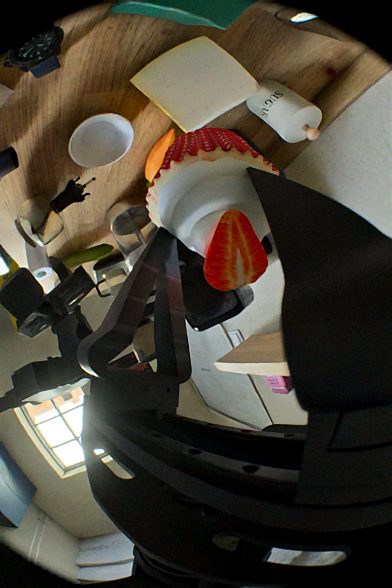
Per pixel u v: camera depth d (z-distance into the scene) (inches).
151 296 21.29
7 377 47.55
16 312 6.24
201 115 5.36
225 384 47.00
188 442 2.33
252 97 6.87
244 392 40.13
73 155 6.39
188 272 18.94
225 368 25.10
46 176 7.18
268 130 11.14
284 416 30.17
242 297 16.72
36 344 56.76
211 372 51.18
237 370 22.58
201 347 49.85
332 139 9.11
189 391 72.96
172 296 3.68
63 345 7.96
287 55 3.20
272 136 12.05
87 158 7.40
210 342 44.19
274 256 19.01
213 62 3.29
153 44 2.53
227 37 2.41
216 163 2.32
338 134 8.36
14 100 1.99
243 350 25.37
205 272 3.01
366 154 7.44
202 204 2.58
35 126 4.05
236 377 40.49
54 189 8.40
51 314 8.14
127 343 2.89
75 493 40.26
